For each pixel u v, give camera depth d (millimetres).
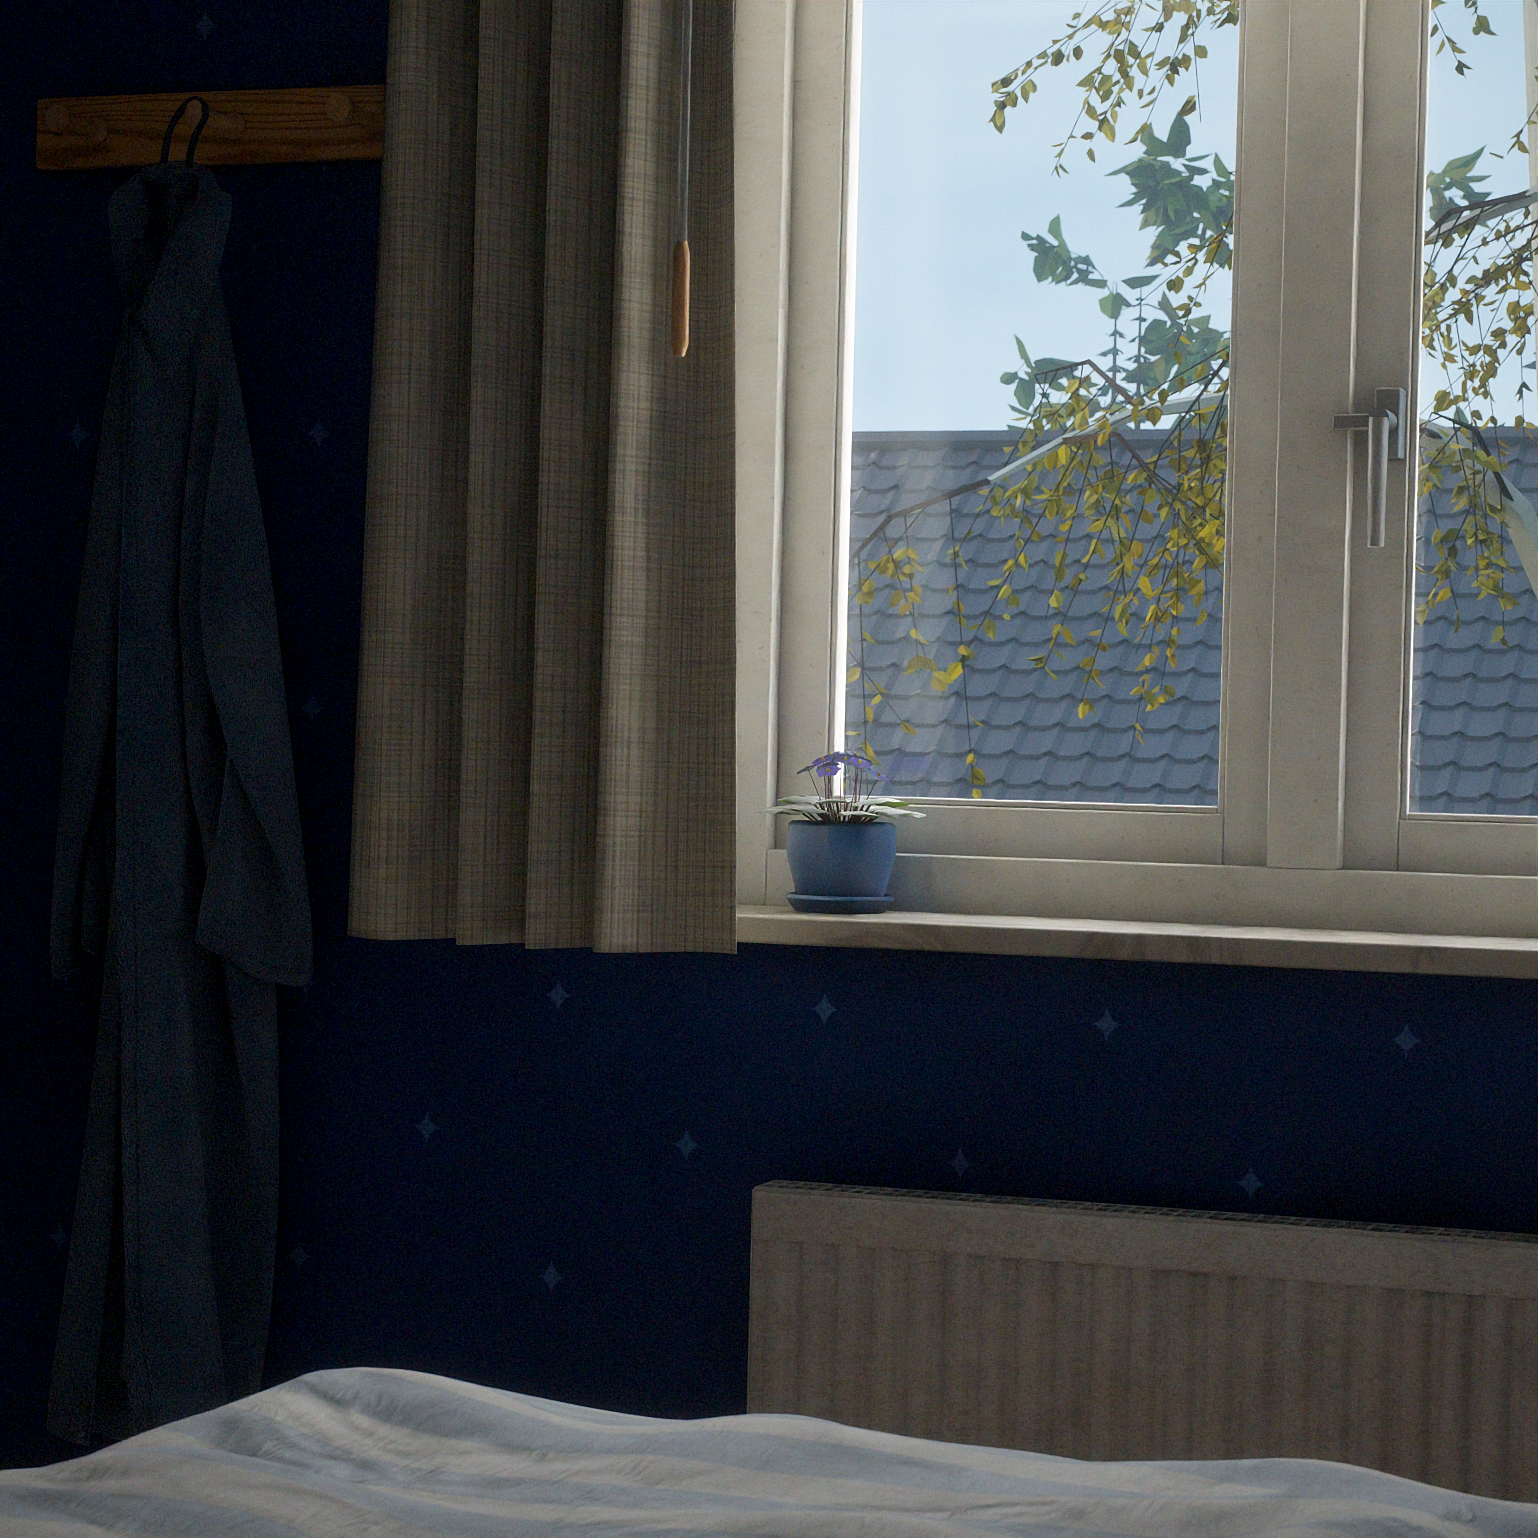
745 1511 1767
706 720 3144
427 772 3223
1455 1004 3009
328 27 3375
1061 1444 3035
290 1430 1898
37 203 3484
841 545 3397
